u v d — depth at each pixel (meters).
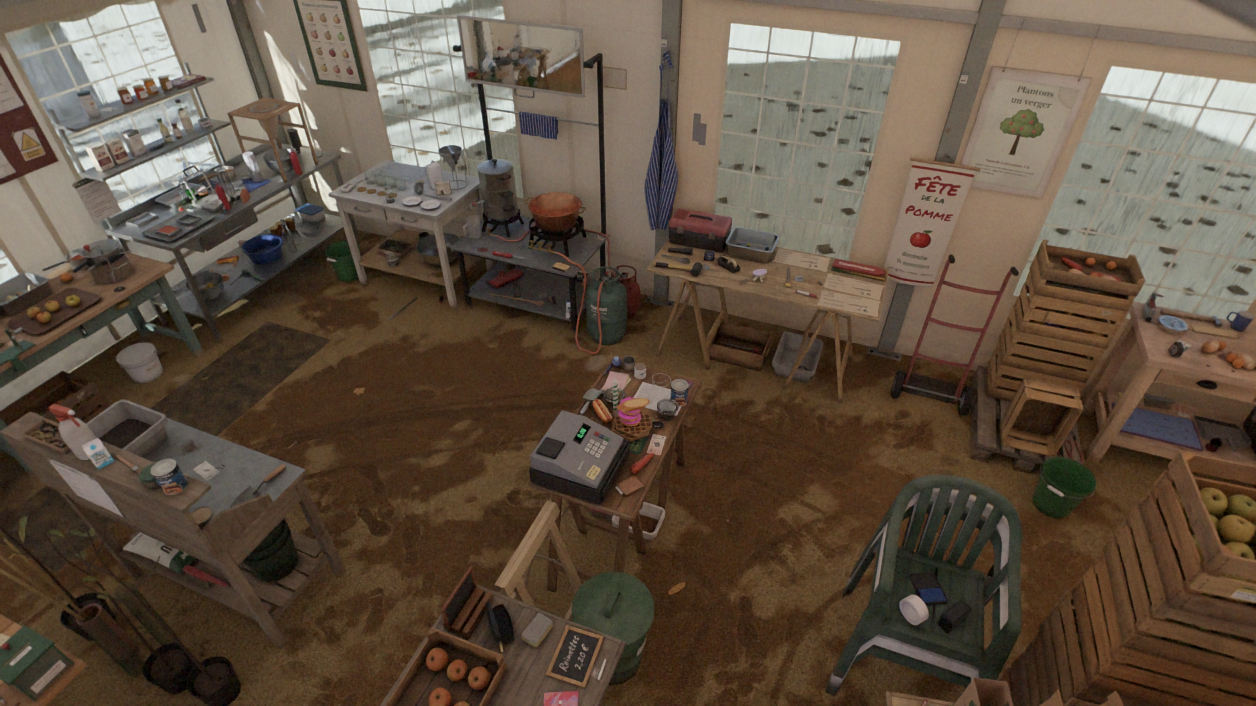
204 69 5.172
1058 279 3.796
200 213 4.819
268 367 4.836
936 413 4.501
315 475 4.062
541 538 2.896
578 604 2.906
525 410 4.506
